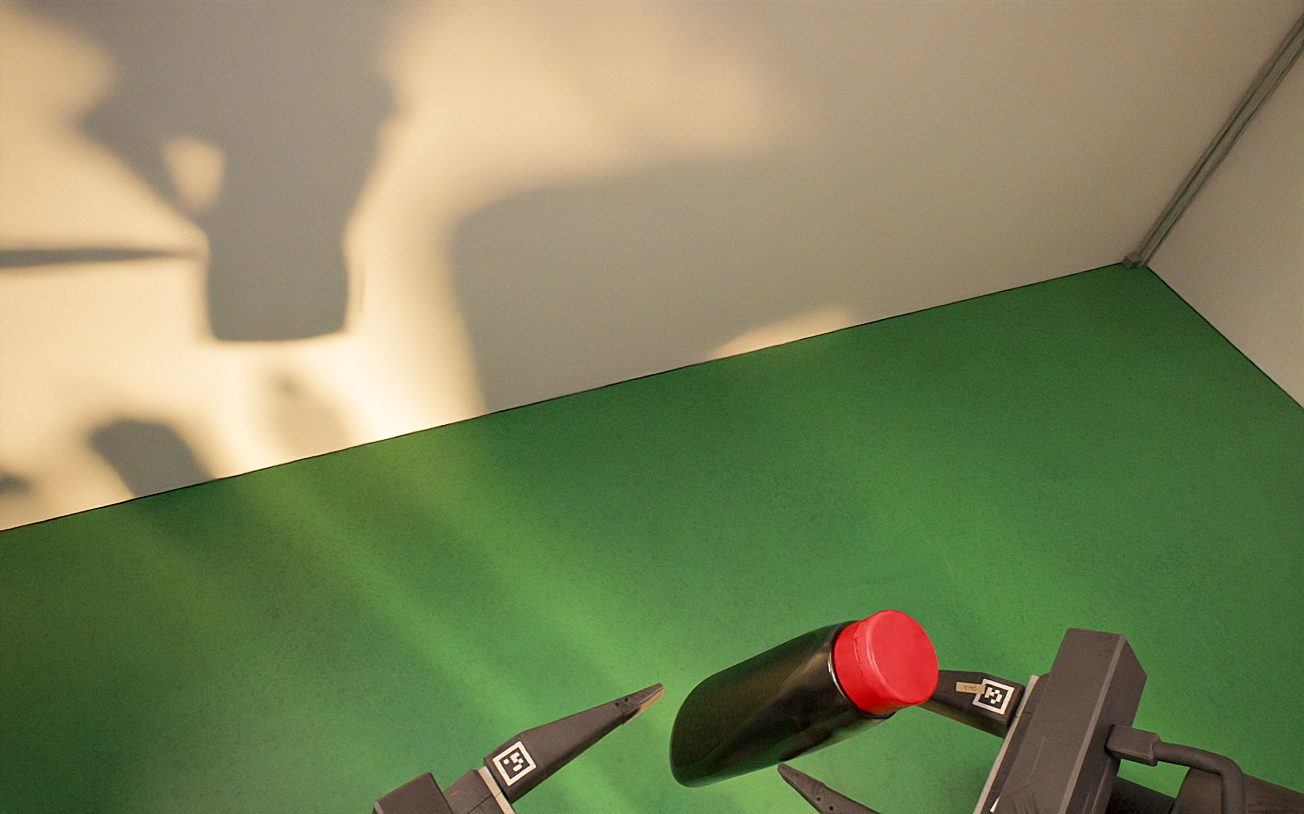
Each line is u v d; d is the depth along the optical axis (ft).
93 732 2.181
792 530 2.772
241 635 2.384
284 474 2.764
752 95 2.307
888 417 3.143
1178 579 2.755
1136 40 2.720
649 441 2.978
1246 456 3.149
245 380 2.434
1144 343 3.541
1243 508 2.978
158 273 2.047
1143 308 3.700
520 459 2.882
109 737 2.175
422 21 1.803
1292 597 2.742
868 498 2.883
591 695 2.348
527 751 1.310
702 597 2.582
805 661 1.312
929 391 3.250
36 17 1.540
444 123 2.019
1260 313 3.423
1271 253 3.316
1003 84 2.648
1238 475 3.082
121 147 1.776
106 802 2.074
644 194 2.450
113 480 2.555
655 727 2.302
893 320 3.513
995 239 3.349
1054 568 2.748
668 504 2.804
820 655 1.284
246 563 2.537
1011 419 3.184
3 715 2.195
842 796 1.277
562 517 2.738
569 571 2.607
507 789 1.261
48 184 1.782
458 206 2.231
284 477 2.756
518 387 2.949
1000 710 1.270
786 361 3.300
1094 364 3.428
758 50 2.194
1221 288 3.566
